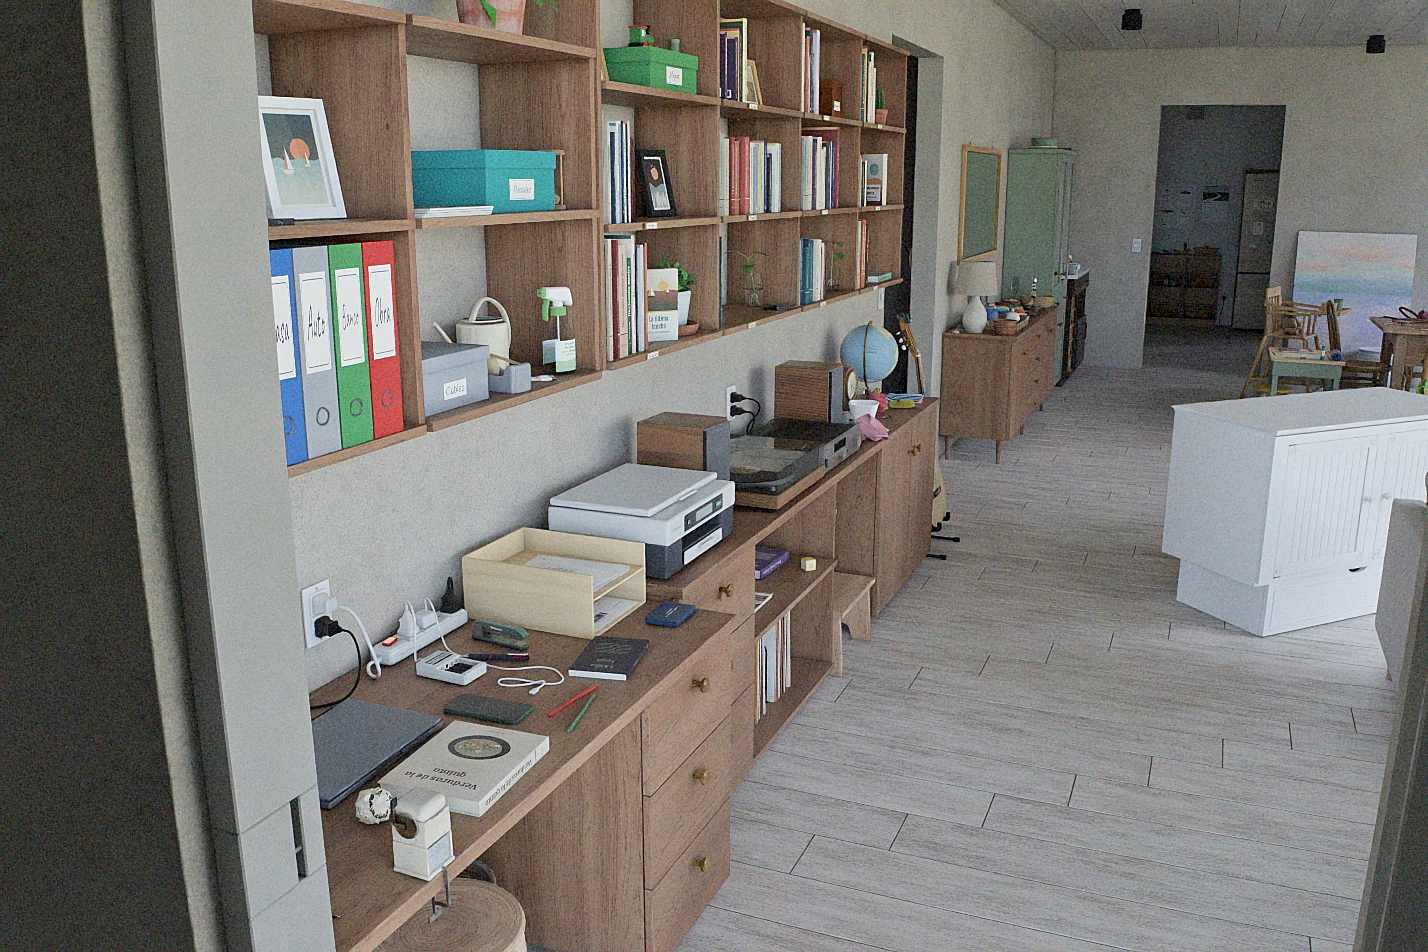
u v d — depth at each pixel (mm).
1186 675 4161
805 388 4195
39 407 1090
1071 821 3212
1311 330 10148
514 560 2772
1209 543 4581
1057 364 9664
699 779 2557
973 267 7071
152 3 981
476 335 2484
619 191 2725
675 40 3095
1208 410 4575
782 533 4043
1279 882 2907
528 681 2315
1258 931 2713
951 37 6729
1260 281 13539
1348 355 10047
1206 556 4602
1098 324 11004
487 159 2217
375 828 1785
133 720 1136
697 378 3843
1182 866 2988
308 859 1273
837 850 3082
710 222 3166
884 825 3202
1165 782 3415
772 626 3426
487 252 2665
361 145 1969
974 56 7360
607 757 2383
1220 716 3836
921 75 6677
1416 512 3844
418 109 2399
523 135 2562
